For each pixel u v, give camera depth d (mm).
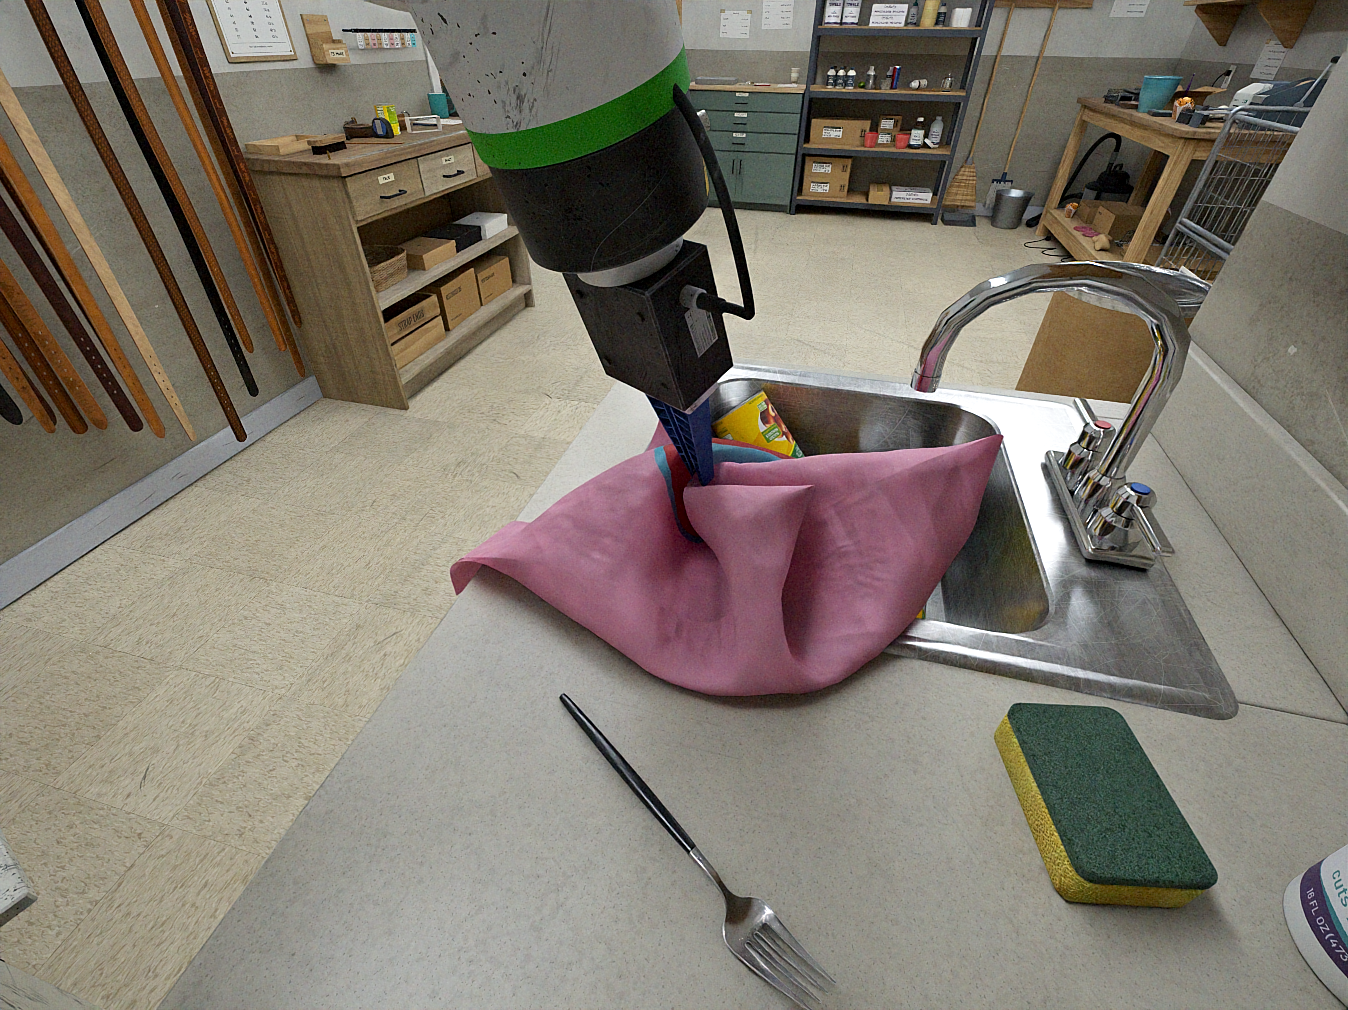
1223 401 551
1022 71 4605
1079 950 286
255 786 1249
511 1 207
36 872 1118
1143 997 272
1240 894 306
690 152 274
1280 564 457
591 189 258
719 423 710
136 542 1832
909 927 293
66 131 1590
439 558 1790
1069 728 342
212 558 1780
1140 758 329
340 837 323
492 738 369
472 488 2064
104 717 1369
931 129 4803
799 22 4767
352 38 2419
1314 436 467
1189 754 365
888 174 5224
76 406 1714
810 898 302
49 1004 558
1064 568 487
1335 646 402
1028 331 3206
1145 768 324
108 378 1630
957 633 433
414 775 350
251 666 1482
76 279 1520
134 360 1840
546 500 555
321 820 329
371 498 2014
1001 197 4784
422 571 1747
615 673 407
